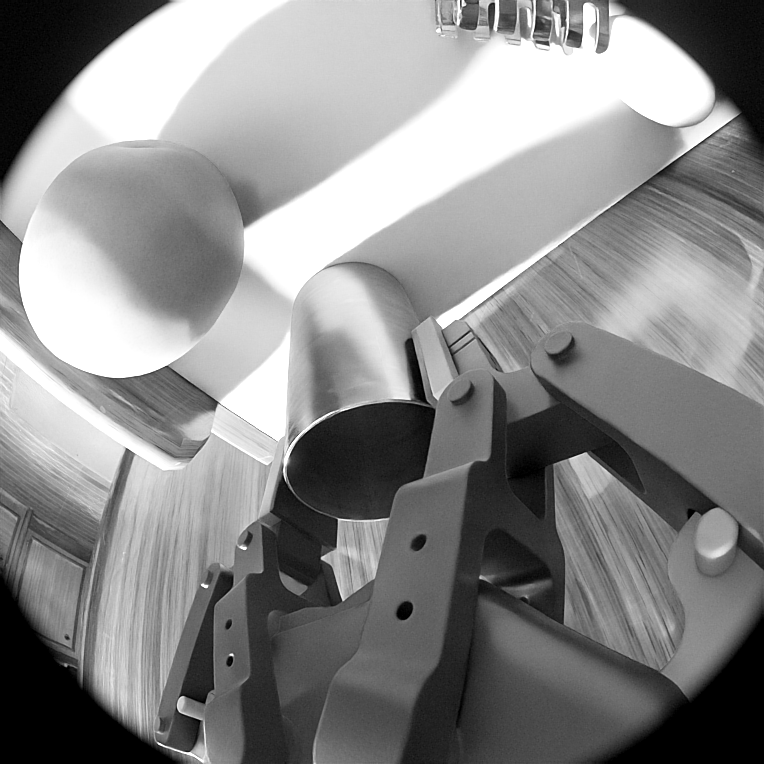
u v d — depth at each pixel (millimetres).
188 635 73
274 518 93
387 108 108
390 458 129
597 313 121
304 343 110
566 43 77
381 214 133
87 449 1289
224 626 58
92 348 69
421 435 128
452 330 99
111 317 66
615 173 131
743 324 79
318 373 95
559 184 133
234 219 89
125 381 128
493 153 123
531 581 57
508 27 74
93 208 56
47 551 1450
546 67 101
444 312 163
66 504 1493
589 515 88
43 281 57
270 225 128
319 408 85
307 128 108
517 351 137
